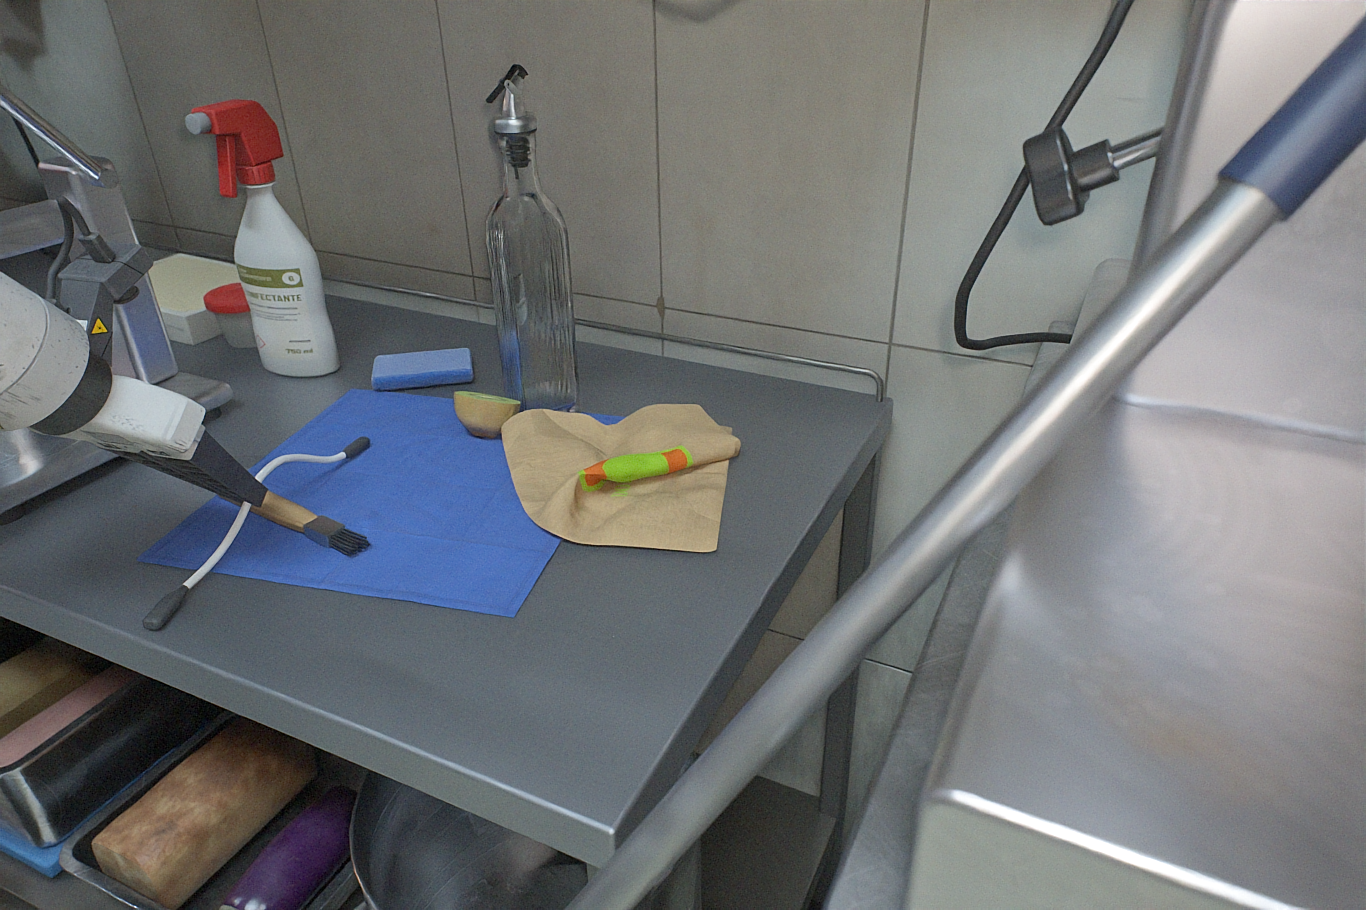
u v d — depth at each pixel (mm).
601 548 713
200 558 710
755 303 970
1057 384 328
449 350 1003
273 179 914
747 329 988
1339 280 367
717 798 388
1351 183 351
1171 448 392
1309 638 291
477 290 1126
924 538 348
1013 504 582
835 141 859
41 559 716
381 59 1038
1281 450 389
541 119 983
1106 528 343
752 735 379
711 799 389
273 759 1144
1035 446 332
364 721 565
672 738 549
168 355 909
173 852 1040
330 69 1074
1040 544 335
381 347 1055
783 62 848
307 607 659
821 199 889
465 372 959
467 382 967
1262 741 256
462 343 1061
